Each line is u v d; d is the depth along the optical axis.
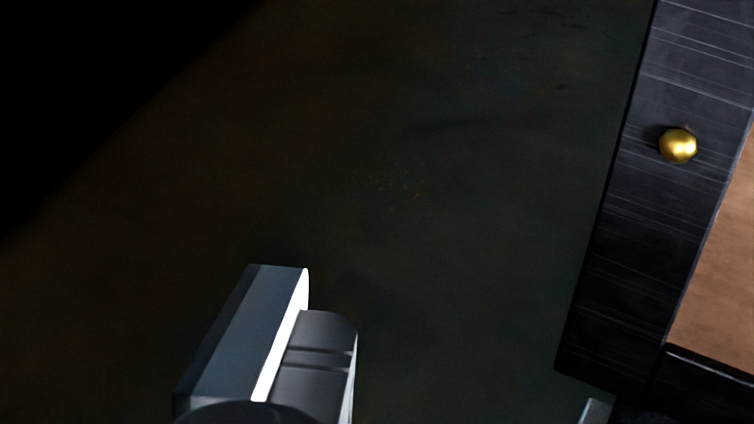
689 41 0.274
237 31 2.134
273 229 1.703
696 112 0.289
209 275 1.622
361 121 1.922
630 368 0.378
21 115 1.500
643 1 2.282
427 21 2.183
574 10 2.240
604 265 0.349
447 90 2.002
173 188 1.769
